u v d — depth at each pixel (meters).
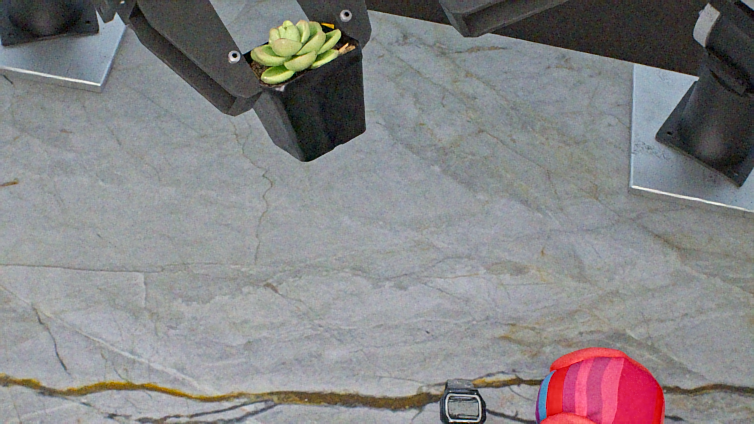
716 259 1.093
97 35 1.148
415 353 1.001
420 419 0.966
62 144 1.083
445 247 1.066
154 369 0.964
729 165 1.139
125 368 0.961
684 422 0.991
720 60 1.065
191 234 1.043
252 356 0.982
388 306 1.024
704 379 1.018
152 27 0.663
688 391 1.009
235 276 1.024
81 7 1.150
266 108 0.666
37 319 0.977
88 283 1.003
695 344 1.037
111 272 1.012
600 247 1.086
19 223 1.029
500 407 0.981
